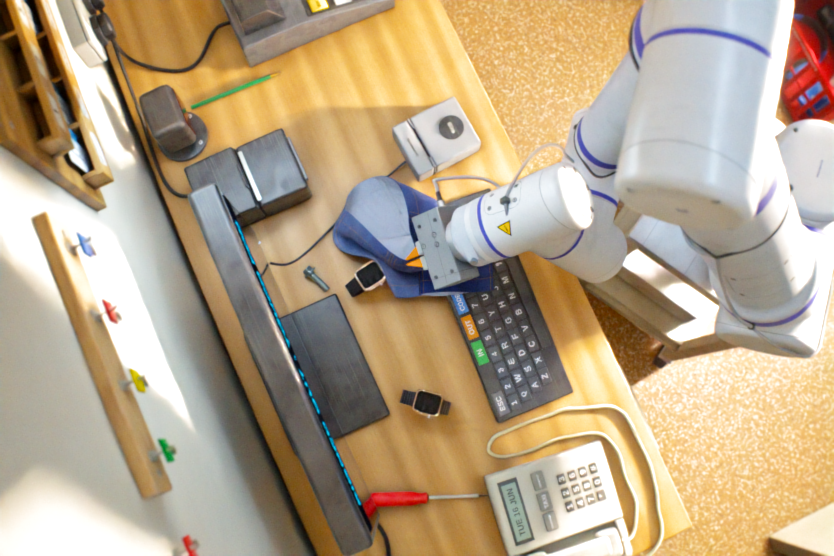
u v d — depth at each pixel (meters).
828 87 2.135
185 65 1.619
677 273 1.587
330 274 1.559
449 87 1.613
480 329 1.521
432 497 1.486
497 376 1.512
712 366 2.271
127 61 1.620
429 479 1.504
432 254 1.409
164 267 1.390
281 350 1.144
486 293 1.533
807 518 2.181
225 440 1.267
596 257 1.383
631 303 2.076
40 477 0.596
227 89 1.612
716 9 0.803
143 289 1.178
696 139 0.781
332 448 1.139
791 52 2.396
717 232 0.927
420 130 1.546
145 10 1.637
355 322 1.546
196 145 1.582
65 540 0.588
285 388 1.136
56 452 0.645
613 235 1.404
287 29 1.534
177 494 0.908
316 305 1.538
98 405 0.790
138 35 1.629
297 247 1.566
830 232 1.314
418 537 1.488
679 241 1.575
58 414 0.683
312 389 1.237
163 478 0.828
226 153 1.491
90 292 0.863
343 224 1.520
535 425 1.519
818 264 1.210
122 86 1.613
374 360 1.535
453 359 1.536
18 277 0.726
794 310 1.212
